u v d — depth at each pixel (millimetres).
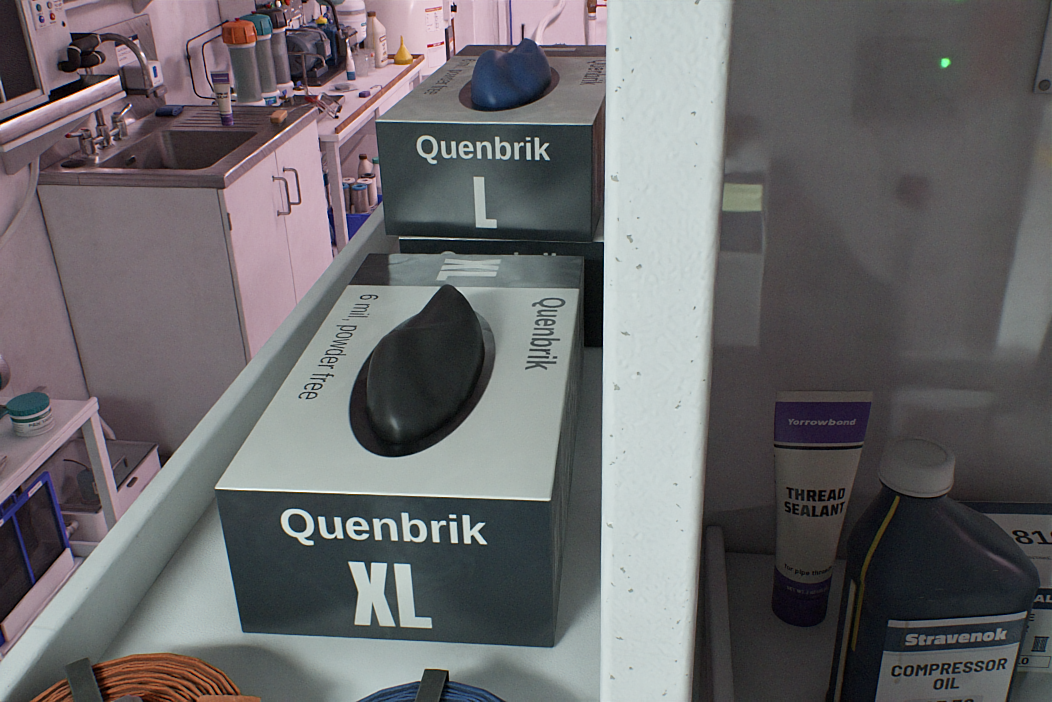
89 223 2840
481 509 368
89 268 2905
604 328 130
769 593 691
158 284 2899
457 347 445
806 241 624
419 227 606
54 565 2414
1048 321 627
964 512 509
